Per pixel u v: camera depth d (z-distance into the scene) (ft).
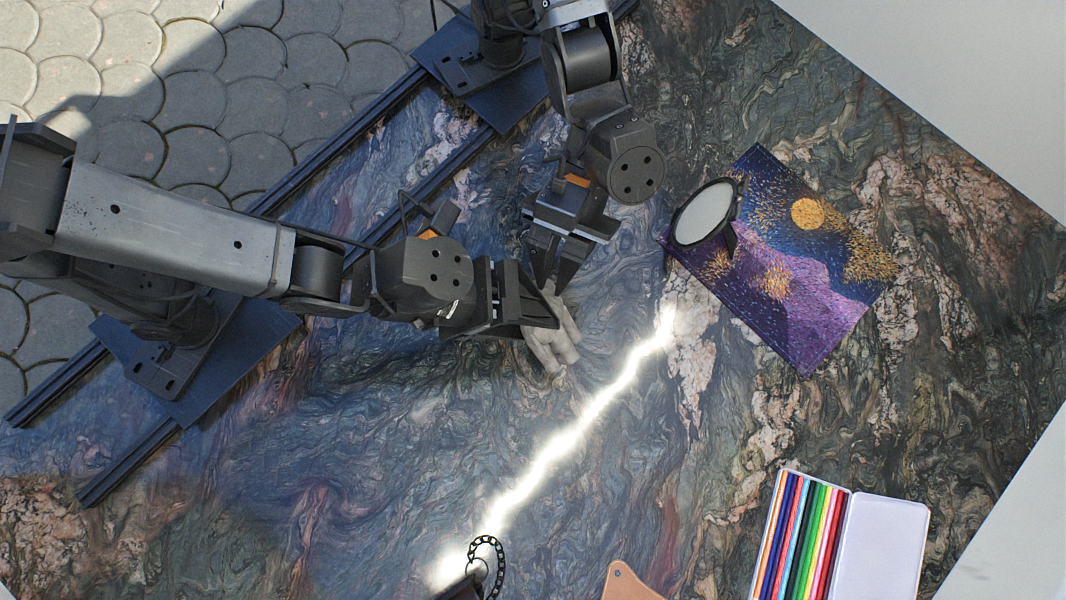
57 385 2.618
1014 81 2.799
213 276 1.693
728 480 2.733
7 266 1.622
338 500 2.626
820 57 3.313
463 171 3.036
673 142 3.138
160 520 2.569
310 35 5.858
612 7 3.242
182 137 5.529
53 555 2.515
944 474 2.790
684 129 3.160
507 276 2.212
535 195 2.327
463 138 3.081
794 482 2.715
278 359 2.760
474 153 3.033
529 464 2.705
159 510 2.579
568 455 2.723
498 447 2.716
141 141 5.498
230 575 2.532
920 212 3.113
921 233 3.084
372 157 3.029
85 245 1.476
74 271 1.730
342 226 2.932
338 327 2.811
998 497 2.777
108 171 1.518
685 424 2.784
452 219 2.263
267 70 5.741
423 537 2.607
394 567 2.572
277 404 2.711
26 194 1.416
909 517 2.499
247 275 1.739
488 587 2.572
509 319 2.174
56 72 5.622
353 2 5.973
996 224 3.119
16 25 5.719
